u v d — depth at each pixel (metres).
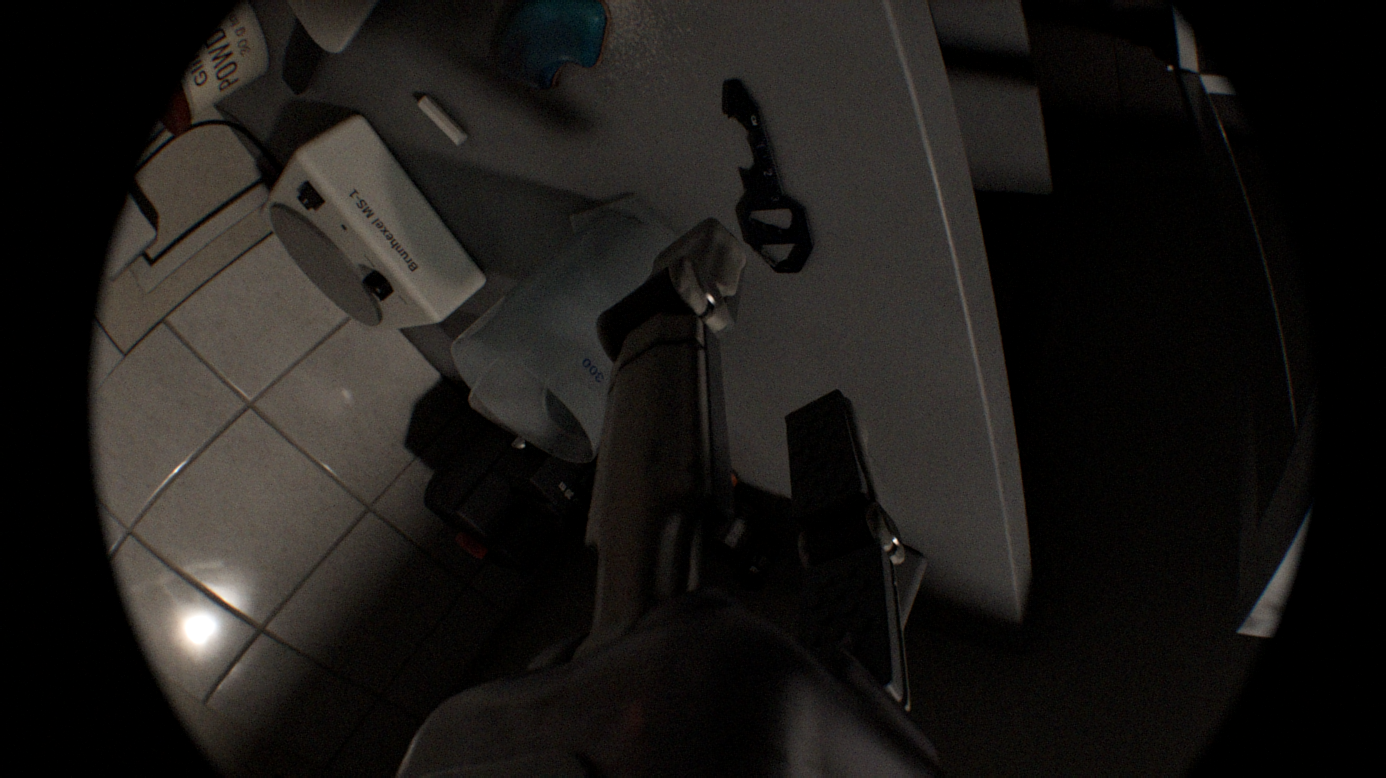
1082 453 0.482
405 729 0.556
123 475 0.363
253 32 0.272
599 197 0.248
